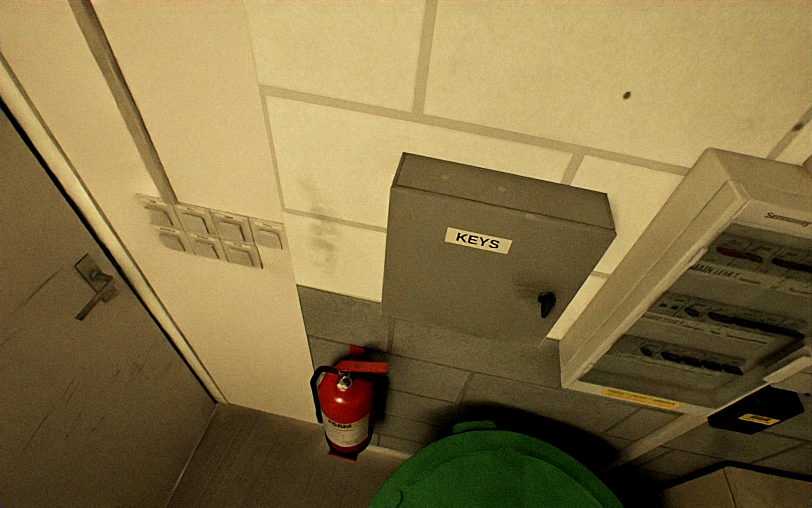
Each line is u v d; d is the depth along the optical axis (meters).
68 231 0.848
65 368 0.909
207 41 0.544
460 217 0.518
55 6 0.543
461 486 0.867
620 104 0.462
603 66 0.435
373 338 0.974
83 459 1.016
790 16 0.371
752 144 0.467
